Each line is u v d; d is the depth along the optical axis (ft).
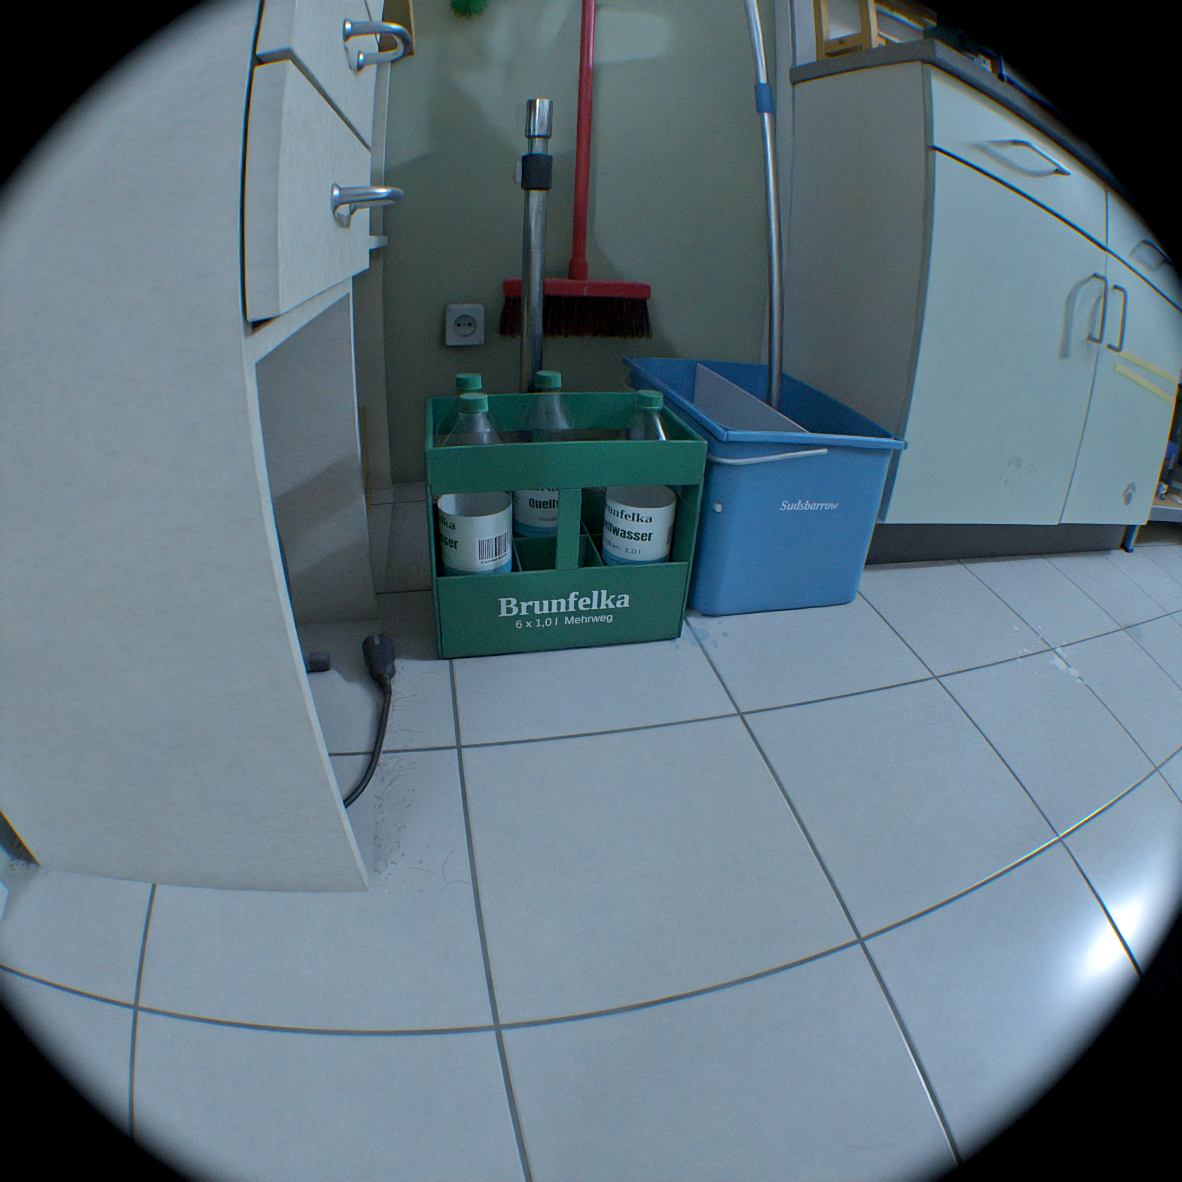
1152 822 1.522
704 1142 0.961
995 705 2.234
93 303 0.707
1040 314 2.338
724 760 2.038
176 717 1.148
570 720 2.191
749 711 2.244
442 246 3.173
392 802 1.840
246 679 1.133
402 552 3.147
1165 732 1.947
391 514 3.513
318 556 2.450
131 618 1.012
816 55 2.447
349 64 1.034
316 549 2.432
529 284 2.932
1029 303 2.298
